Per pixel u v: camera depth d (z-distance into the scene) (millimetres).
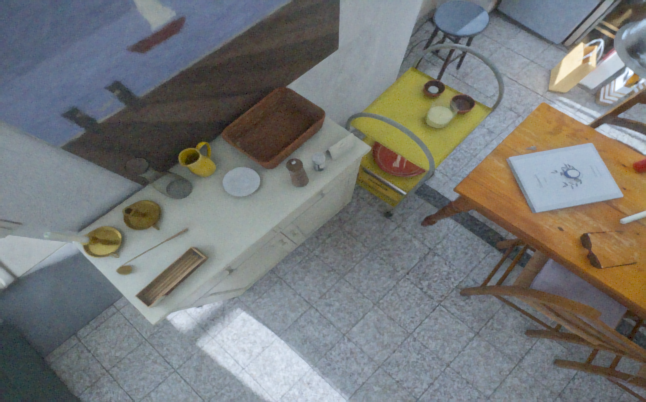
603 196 1073
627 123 1284
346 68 1341
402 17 1488
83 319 1695
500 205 1086
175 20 631
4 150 618
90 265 1789
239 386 1585
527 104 2122
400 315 1688
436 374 1596
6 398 1293
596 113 2094
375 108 1209
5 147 615
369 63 1462
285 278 1756
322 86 1313
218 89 861
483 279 1747
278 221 950
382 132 1174
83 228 969
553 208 1061
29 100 555
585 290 1246
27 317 1699
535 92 2154
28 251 1820
